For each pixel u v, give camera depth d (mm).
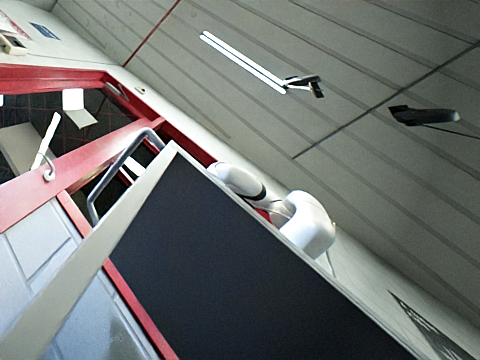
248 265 452
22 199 739
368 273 1602
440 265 1853
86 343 519
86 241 225
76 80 2332
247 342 447
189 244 521
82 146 1387
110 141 1593
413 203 1947
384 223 2038
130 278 607
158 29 3422
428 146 1907
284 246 420
